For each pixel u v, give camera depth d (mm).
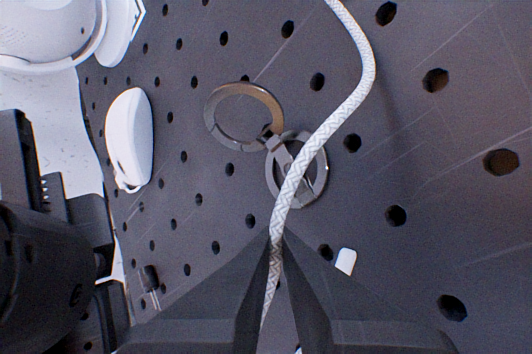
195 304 91
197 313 87
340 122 149
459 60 172
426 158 182
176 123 357
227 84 215
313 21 233
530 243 154
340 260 208
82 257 140
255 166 273
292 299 134
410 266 188
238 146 248
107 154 486
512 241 158
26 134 178
